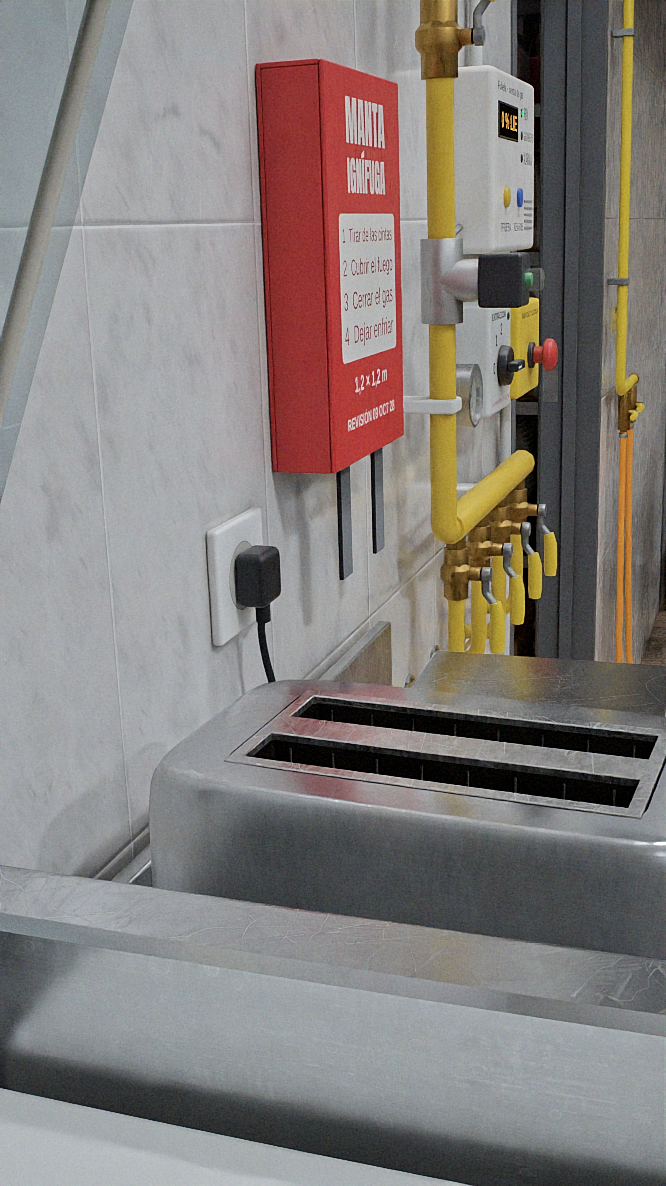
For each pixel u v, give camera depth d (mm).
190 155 831
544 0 2533
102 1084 413
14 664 675
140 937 399
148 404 799
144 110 768
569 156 2588
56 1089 421
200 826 651
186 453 854
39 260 347
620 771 638
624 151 2641
